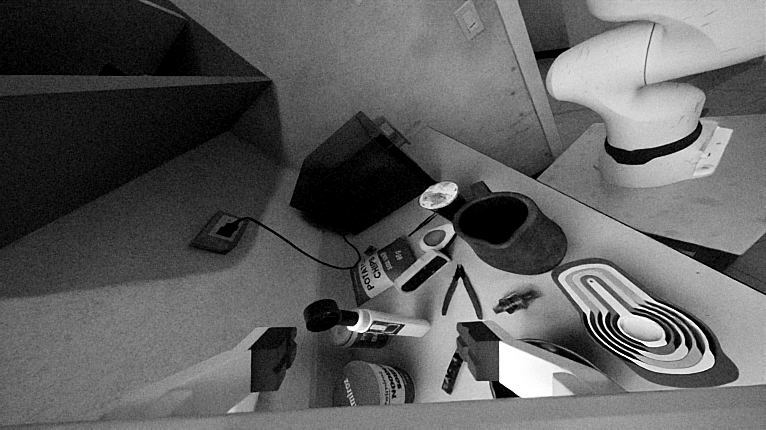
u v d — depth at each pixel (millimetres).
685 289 253
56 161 217
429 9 711
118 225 373
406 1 687
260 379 69
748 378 199
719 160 427
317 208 630
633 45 287
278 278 519
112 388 251
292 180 936
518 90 961
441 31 759
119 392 252
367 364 333
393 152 540
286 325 448
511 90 956
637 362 210
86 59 469
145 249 375
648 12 232
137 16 484
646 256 289
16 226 251
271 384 70
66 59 435
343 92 843
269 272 514
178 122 388
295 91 812
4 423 199
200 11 625
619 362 250
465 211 325
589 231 347
